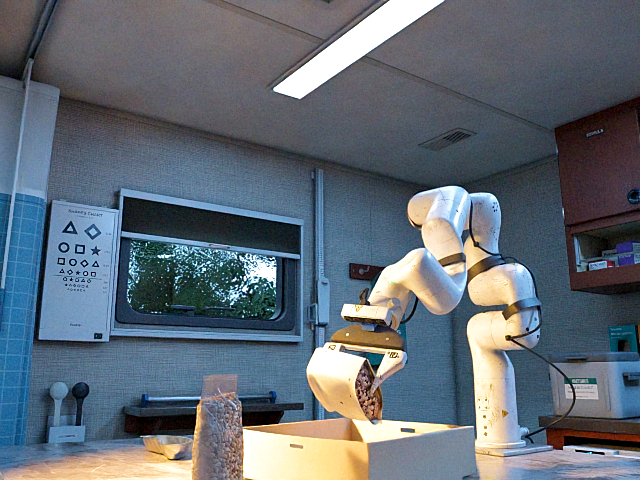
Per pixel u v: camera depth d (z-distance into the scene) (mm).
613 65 2098
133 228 2379
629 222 2318
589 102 2395
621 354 2045
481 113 2505
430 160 3072
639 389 2082
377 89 2291
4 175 1994
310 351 2803
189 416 2375
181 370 2413
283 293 2810
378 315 1029
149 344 2356
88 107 2388
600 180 2411
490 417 1319
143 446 1409
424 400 3174
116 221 2317
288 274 2802
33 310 1917
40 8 1755
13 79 1992
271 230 2764
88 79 2197
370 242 3159
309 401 2747
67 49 1987
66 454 1262
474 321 1396
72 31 1880
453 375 3341
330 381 936
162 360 2374
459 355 3344
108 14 1792
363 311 1047
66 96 2332
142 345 2338
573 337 2776
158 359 2366
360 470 813
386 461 833
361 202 3175
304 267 2874
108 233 2292
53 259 2154
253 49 2000
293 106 2438
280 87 2221
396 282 1121
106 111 2430
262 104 2418
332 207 3050
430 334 3294
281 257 2778
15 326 1827
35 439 2050
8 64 2079
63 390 2088
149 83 2233
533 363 2938
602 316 2670
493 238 1398
